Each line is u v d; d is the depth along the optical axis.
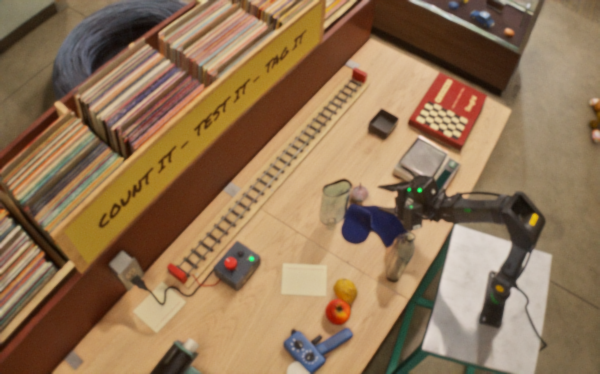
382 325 1.320
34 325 1.014
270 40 1.388
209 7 1.784
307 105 1.834
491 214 1.158
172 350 1.114
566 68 3.289
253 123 1.550
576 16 3.770
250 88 1.428
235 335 1.284
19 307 1.083
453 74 3.143
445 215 1.315
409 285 1.401
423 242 1.494
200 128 1.298
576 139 2.845
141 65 1.581
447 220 1.321
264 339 1.282
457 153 1.724
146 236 1.308
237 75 1.329
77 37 2.743
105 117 1.447
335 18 1.852
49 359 1.123
